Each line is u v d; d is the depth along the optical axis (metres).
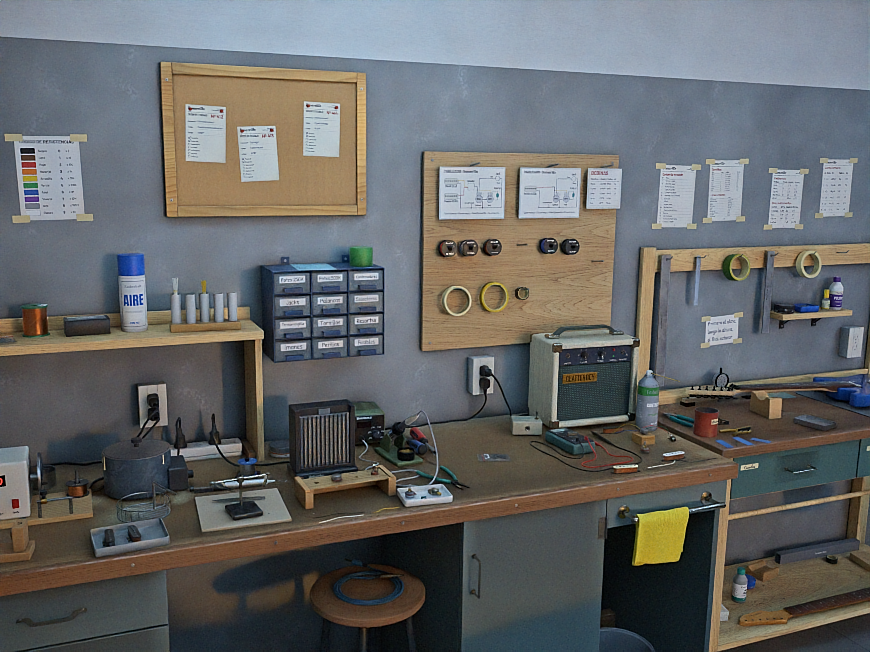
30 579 1.715
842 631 3.236
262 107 2.352
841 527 3.550
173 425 2.420
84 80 2.182
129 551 1.802
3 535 1.875
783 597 3.078
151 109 2.255
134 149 2.256
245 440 2.474
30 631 1.762
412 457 2.348
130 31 2.202
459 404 2.760
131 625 1.841
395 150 2.530
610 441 2.543
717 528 2.472
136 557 1.790
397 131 2.523
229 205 2.363
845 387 3.094
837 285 3.217
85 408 2.321
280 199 2.414
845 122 3.178
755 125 3.021
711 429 2.683
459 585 2.167
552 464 2.367
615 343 2.663
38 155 2.171
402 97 2.511
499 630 2.215
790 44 3.017
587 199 2.763
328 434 2.241
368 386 2.628
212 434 2.312
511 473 2.292
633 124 2.829
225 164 2.340
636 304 2.958
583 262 2.823
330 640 2.729
